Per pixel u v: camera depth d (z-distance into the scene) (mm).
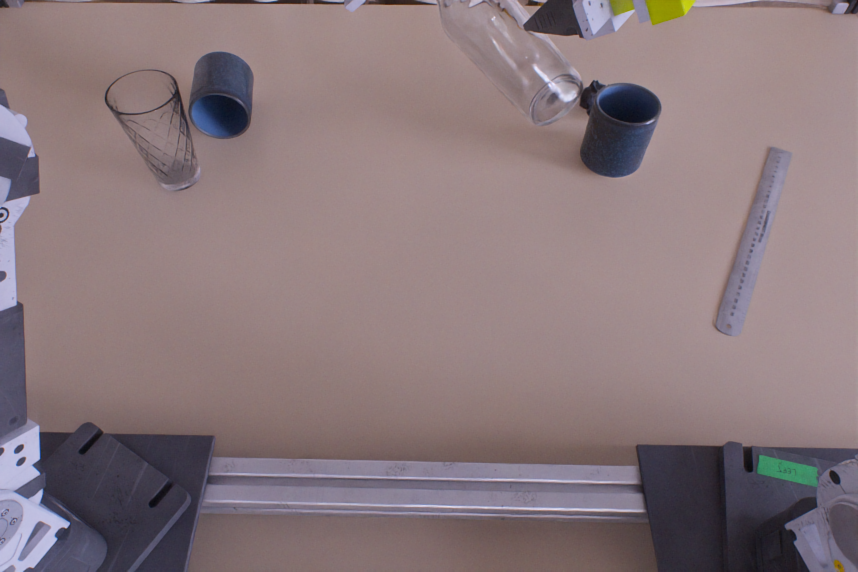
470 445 610
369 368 659
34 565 434
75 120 886
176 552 512
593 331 684
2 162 291
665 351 669
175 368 660
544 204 790
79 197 801
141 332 686
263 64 958
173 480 546
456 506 538
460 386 647
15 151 295
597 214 780
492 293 713
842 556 398
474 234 763
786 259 739
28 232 768
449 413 630
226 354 669
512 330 685
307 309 702
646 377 651
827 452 557
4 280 331
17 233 767
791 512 457
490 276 727
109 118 888
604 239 757
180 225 773
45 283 724
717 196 797
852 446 608
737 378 650
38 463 555
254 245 755
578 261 738
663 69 945
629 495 542
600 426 621
